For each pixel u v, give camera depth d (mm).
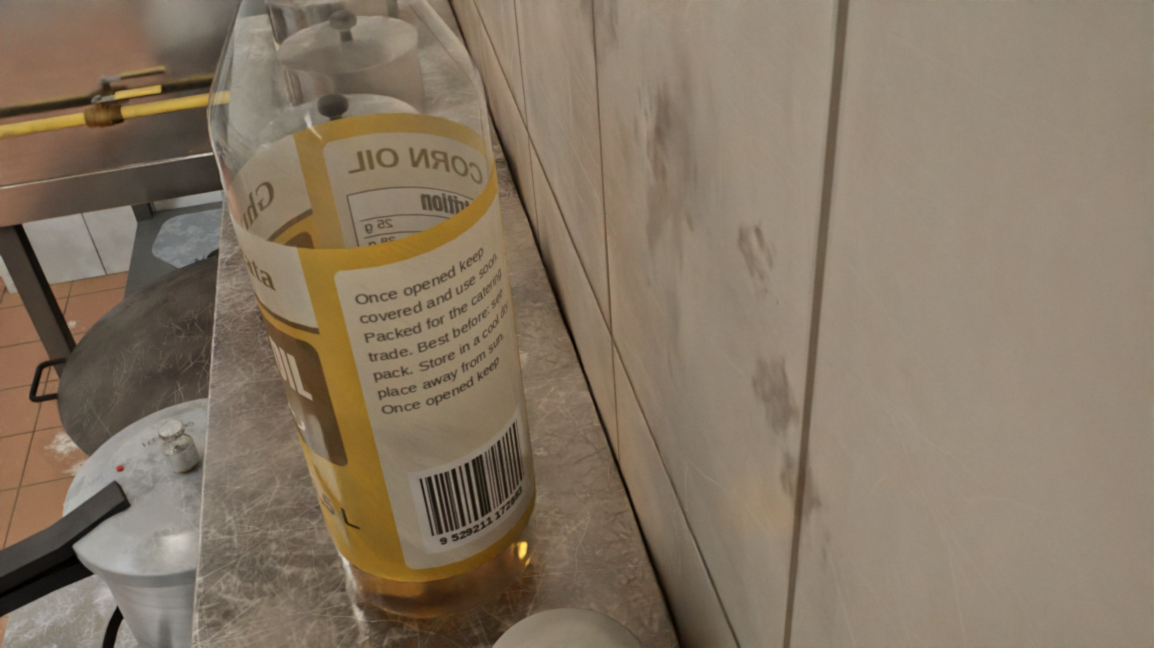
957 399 167
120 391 1608
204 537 499
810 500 247
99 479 1080
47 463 2637
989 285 151
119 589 1050
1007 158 141
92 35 1802
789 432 253
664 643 437
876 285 189
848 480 221
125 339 1689
